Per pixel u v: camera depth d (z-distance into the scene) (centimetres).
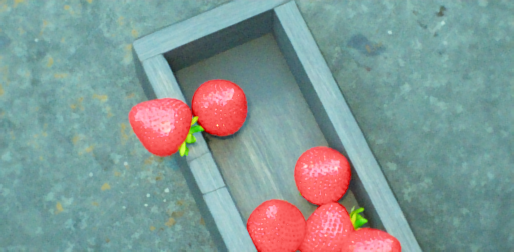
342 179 103.7
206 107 105.8
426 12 115.5
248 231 103.2
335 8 115.4
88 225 108.7
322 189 103.9
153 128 100.9
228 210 102.9
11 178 109.8
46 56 113.4
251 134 109.6
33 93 112.3
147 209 109.2
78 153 110.7
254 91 110.8
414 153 111.3
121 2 115.1
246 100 107.0
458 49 114.4
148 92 109.6
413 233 102.6
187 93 110.6
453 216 109.6
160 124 100.8
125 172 110.2
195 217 109.1
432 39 114.6
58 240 108.2
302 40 107.6
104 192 109.6
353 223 104.2
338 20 115.0
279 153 109.1
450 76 113.6
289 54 109.7
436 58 114.1
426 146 111.5
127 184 109.9
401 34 114.7
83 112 111.8
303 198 107.9
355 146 104.8
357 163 104.3
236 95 105.2
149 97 110.3
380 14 115.3
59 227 108.6
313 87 106.4
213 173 103.8
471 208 109.8
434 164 111.0
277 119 110.1
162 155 102.2
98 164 110.4
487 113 112.6
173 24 107.9
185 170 107.1
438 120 112.3
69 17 114.6
